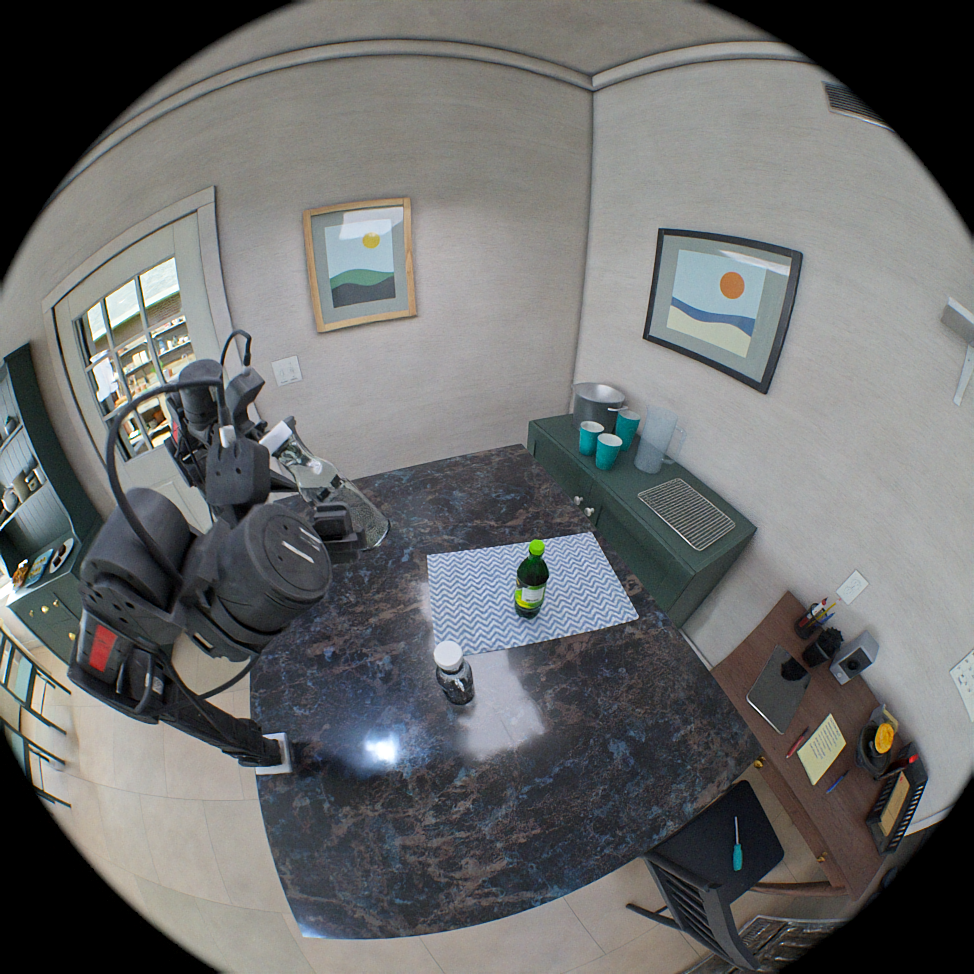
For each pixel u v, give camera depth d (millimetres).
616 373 1441
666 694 539
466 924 209
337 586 735
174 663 1158
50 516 573
